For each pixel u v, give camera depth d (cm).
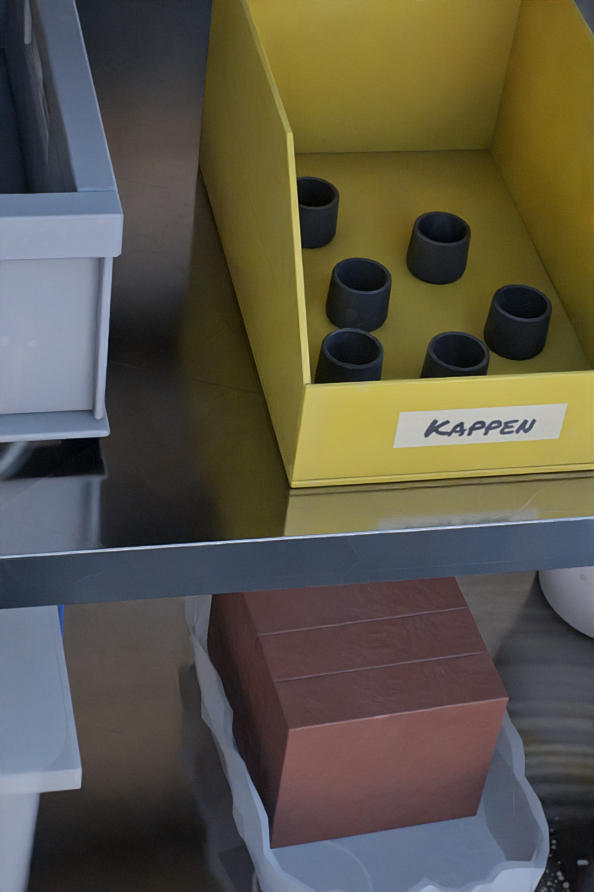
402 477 80.6
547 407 79.4
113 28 104.1
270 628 113.7
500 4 93.1
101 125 76.1
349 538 78.5
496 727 113.6
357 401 77.2
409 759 113.4
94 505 77.8
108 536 76.7
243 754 119.6
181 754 120.5
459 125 97.4
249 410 83.0
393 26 92.8
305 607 115.3
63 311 75.9
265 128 80.6
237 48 85.2
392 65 94.2
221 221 90.9
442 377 82.8
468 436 79.7
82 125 75.9
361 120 96.0
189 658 126.2
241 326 87.0
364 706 110.2
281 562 78.6
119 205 72.4
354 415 77.7
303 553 78.5
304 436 77.9
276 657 112.2
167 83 100.8
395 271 90.6
